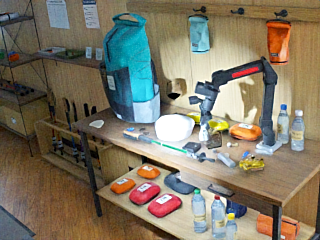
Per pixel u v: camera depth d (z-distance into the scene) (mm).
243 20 2137
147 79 2442
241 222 2344
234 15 2142
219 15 2212
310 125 2070
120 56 2353
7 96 3966
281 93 2129
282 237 2137
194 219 2278
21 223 2909
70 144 4005
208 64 2417
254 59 2175
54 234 2765
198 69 2487
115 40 2367
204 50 2272
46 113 3995
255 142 2131
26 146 4144
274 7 1960
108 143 3511
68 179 3444
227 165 1949
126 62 2358
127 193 2763
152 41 2686
